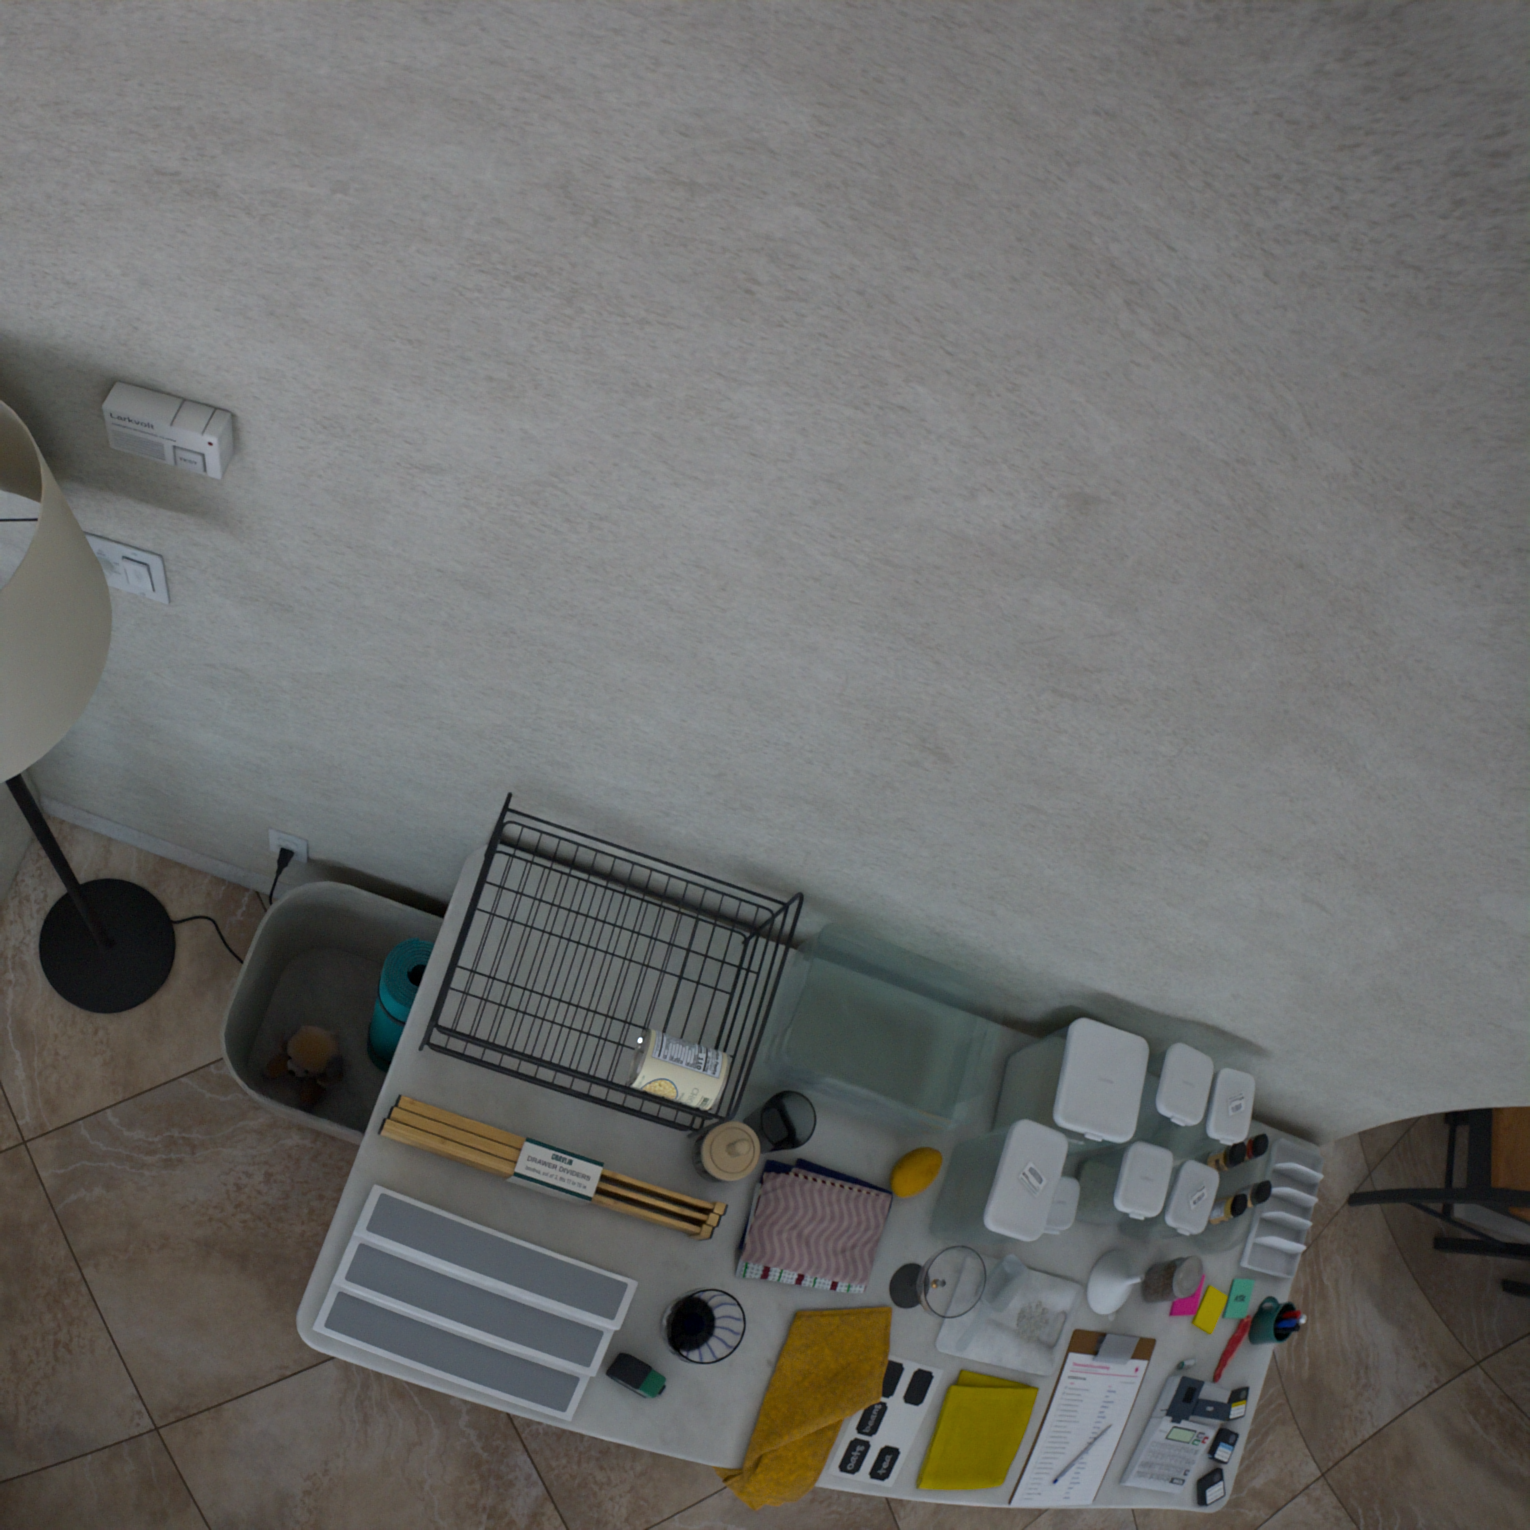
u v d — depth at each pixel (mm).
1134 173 562
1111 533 901
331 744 1898
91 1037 2594
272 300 1053
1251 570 833
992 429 869
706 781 1587
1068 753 1212
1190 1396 1630
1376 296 534
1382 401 589
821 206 749
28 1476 2308
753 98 684
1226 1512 2234
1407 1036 1342
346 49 761
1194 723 1059
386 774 1929
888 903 1708
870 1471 1677
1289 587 816
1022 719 1197
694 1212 1748
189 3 748
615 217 837
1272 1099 1784
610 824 1809
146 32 786
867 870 1642
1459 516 631
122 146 917
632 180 797
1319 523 726
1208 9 451
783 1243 1751
